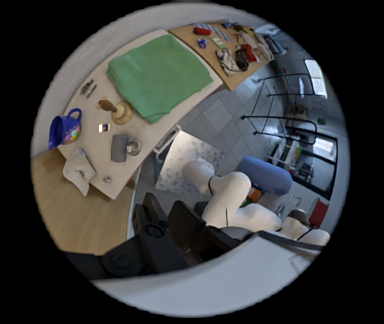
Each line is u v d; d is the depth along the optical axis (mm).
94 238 146
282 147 1806
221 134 1477
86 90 164
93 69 143
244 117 1449
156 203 60
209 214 324
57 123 97
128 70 190
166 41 178
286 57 788
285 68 1188
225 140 1537
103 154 275
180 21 139
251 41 279
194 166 565
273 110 1858
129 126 288
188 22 162
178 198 1552
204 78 298
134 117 285
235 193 294
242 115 1521
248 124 1630
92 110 210
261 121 1757
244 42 309
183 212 73
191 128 1287
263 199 1810
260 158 2089
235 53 338
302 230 119
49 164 105
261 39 267
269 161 2280
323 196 610
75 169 204
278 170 1148
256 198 1666
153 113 285
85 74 125
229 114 1423
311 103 1226
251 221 264
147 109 269
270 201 1650
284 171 1074
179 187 651
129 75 205
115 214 318
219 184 350
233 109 1422
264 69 1394
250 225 265
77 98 156
